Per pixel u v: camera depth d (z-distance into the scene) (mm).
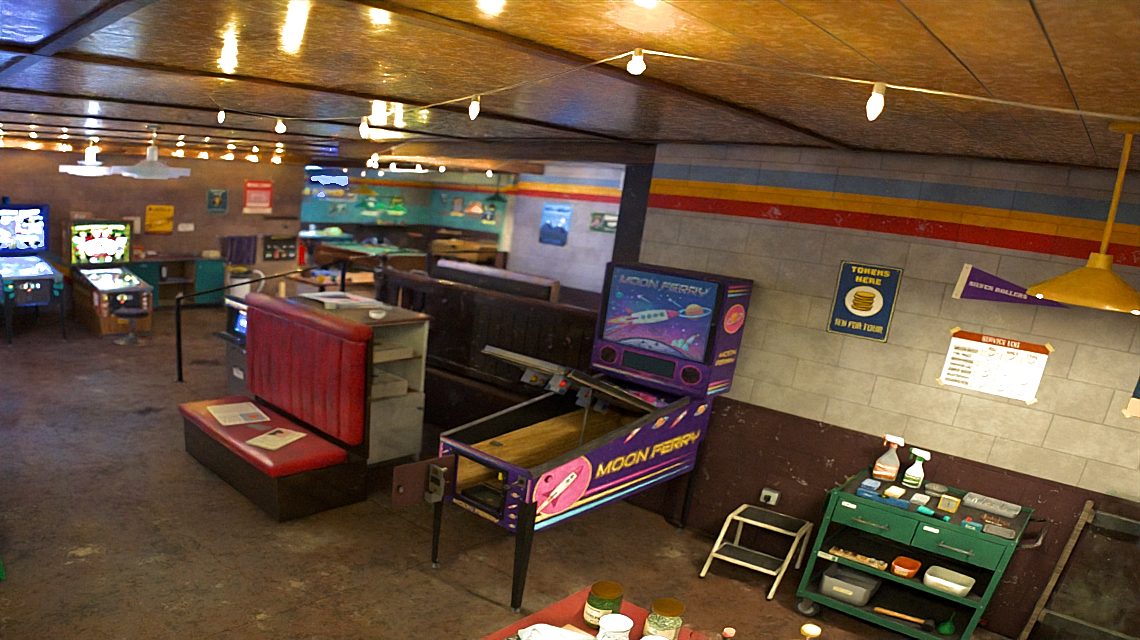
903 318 3151
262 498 3676
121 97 2988
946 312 3022
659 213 3918
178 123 4457
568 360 4558
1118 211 2508
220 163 9123
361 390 3754
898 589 3123
